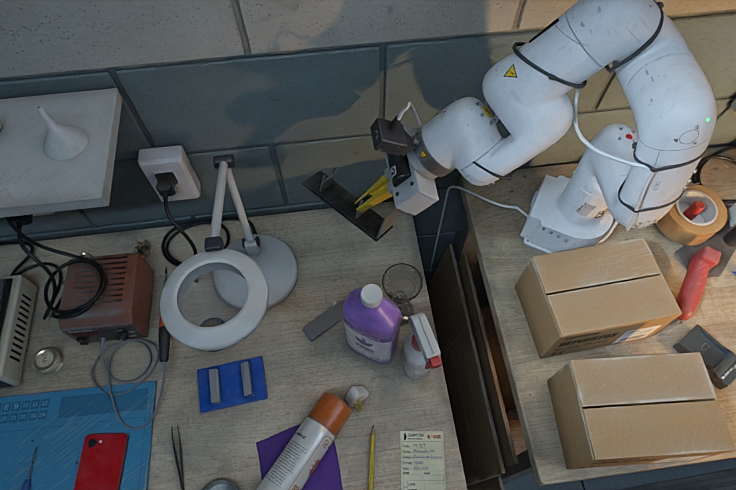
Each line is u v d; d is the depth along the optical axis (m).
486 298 1.760
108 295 0.953
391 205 1.152
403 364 0.962
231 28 0.730
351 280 1.066
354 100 0.882
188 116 0.864
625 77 0.634
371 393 0.957
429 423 0.932
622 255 0.878
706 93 0.573
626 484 1.596
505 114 0.671
